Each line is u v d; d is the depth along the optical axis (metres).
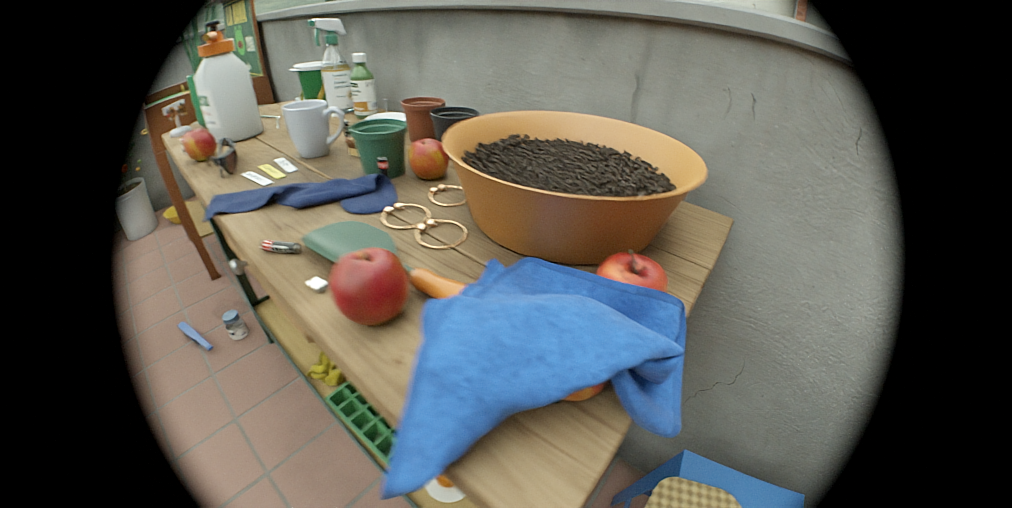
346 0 0.913
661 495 0.575
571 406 0.266
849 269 0.474
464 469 0.223
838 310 0.508
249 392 1.157
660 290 0.317
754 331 0.623
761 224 0.541
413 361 0.293
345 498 0.915
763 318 0.601
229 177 0.586
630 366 0.221
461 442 0.205
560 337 0.234
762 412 0.679
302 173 0.605
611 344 0.227
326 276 0.377
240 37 1.479
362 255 0.309
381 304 0.294
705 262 0.436
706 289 0.653
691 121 0.544
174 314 1.419
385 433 0.865
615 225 0.357
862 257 0.454
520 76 0.706
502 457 0.232
